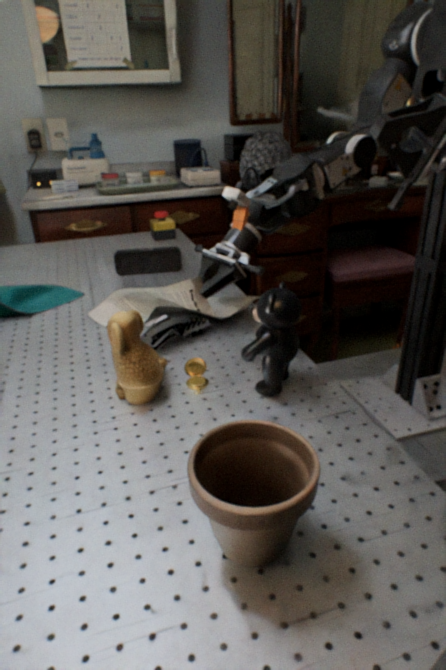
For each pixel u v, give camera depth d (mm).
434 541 433
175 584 403
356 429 584
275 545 392
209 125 1939
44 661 350
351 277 1930
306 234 1789
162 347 803
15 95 1703
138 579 408
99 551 435
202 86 1869
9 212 1862
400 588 393
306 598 387
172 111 1876
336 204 1807
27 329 886
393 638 356
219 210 1691
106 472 530
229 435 443
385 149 516
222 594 393
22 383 710
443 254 856
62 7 1503
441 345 956
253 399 651
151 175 1679
